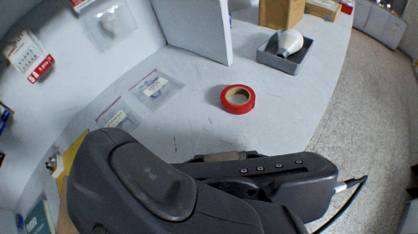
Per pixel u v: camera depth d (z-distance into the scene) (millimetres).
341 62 294
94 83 332
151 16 340
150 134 257
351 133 1011
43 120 244
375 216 557
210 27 262
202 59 356
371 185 719
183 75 331
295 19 403
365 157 863
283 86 274
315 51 327
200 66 341
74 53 245
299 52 325
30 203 177
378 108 1064
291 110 242
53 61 210
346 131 1033
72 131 297
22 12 72
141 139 253
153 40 396
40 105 224
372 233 481
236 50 359
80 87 303
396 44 1402
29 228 114
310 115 231
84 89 316
